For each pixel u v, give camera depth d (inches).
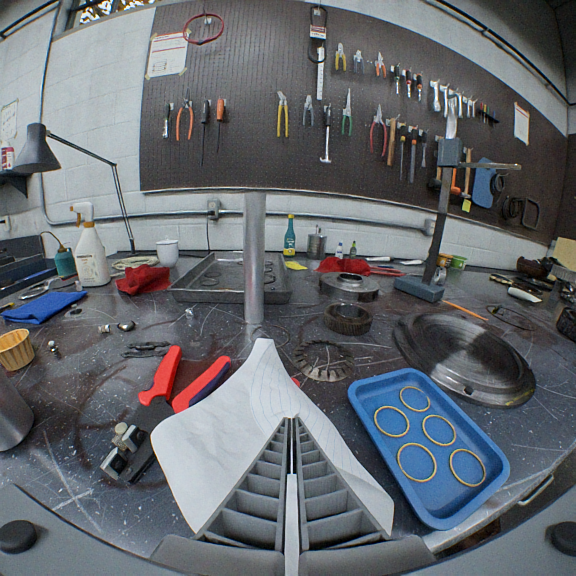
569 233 40.13
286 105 30.54
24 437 4.08
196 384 8.86
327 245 43.86
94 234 18.81
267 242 42.62
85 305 15.79
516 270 51.54
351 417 8.24
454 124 15.38
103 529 2.87
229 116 31.62
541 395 7.33
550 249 48.67
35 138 11.61
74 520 2.70
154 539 3.15
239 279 24.95
